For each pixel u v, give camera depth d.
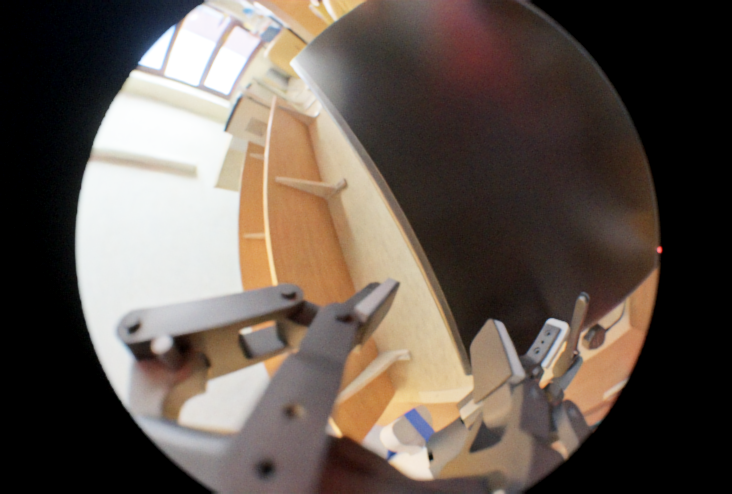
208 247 0.845
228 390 0.506
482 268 0.103
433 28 0.054
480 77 0.062
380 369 0.280
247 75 0.836
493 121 0.072
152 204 0.455
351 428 0.177
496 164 0.082
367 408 0.232
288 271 0.270
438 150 0.099
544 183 0.066
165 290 0.459
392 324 0.346
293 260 0.291
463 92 0.074
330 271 0.364
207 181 0.943
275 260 0.256
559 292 0.070
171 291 0.496
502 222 0.090
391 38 0.075
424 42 0.066
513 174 0.077
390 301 0.071
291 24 0.188
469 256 0.106
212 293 0.761
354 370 0.272
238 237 0.457
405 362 0.319
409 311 0.326
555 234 0.068
